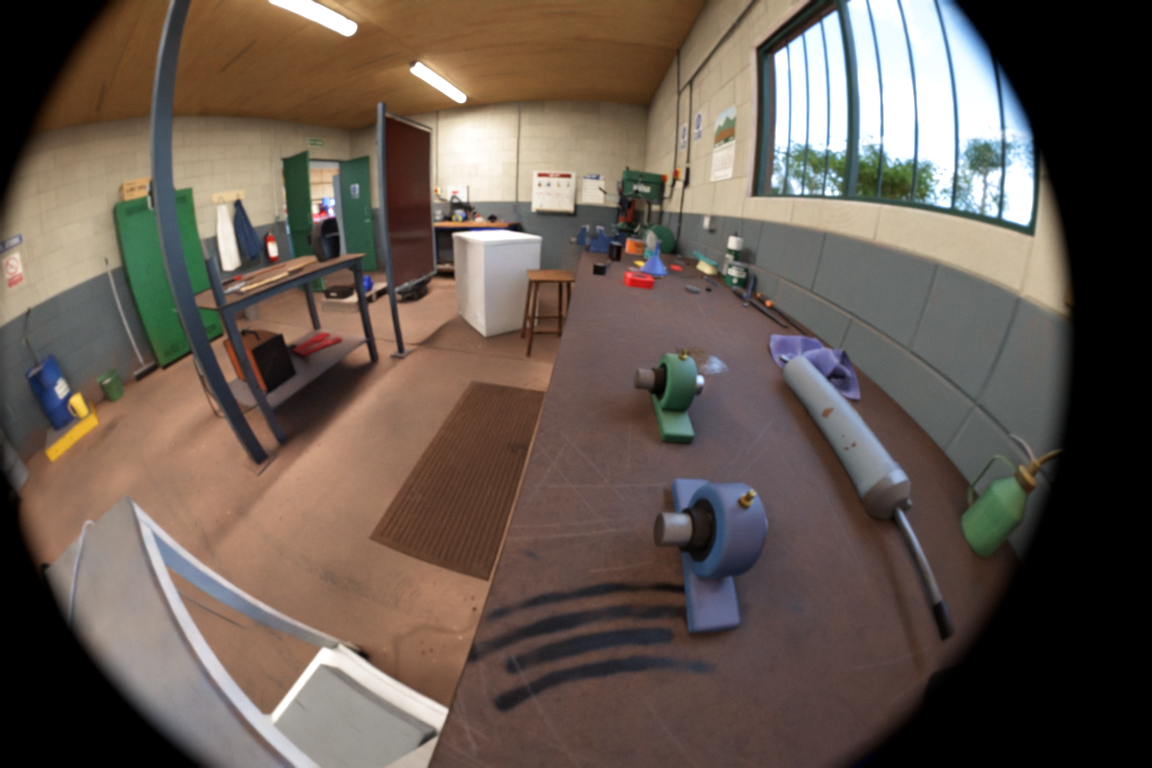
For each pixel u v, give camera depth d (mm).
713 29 937
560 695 89
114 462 606
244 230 2522
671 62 1828
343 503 1005
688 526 154
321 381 1804
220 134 1830
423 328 2685
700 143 1507
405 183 1937
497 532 981
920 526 100
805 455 245
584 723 71
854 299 462
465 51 1944
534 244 2420
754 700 57
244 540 697
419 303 3330
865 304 424
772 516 187
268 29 839
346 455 1254
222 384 878
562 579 165
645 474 253
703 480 225
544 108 3413
